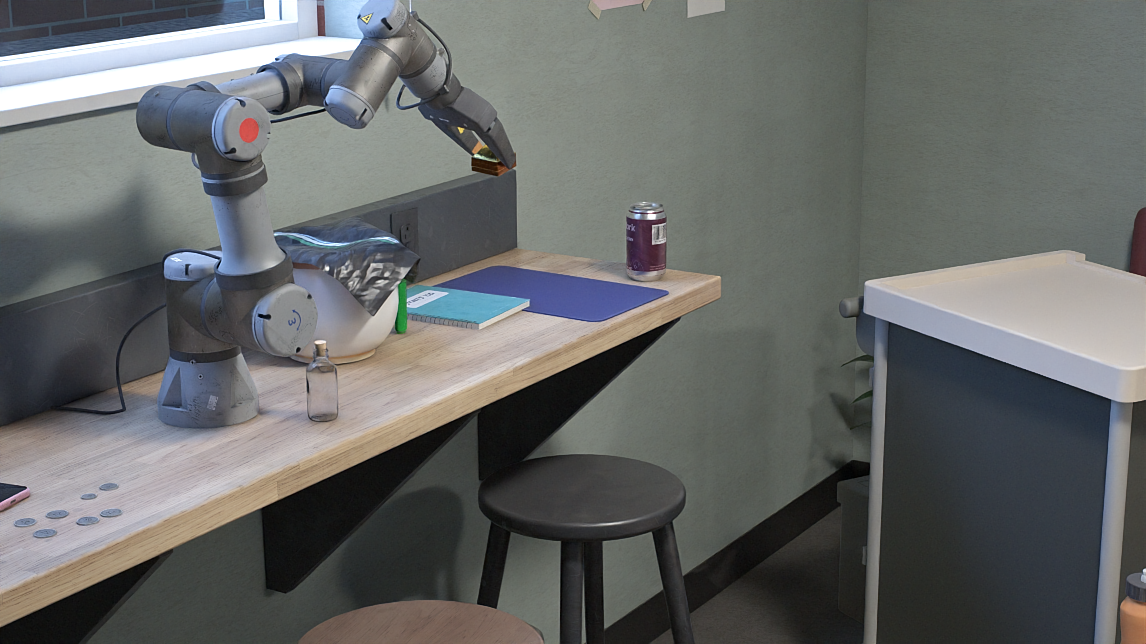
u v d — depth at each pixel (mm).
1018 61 4480
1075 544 3100
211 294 2364
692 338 4102
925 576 3448
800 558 4574
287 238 2703
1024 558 3211
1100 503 3037
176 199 2707
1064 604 3142
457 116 2511
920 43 4598
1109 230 4456
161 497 2180
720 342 4218
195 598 2857
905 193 4707
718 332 4203
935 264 4707
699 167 4024
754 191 4260
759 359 4399
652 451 4018
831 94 4537
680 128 3931
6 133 2430
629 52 3716
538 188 3505
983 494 3279
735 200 4186
